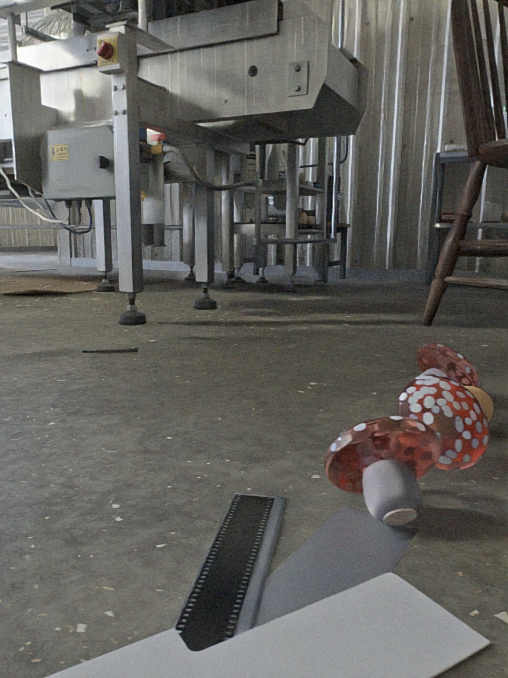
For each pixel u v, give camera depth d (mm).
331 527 426
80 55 1598
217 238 3382
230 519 434
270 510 450
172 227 2813
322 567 373
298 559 382
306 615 324
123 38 1225
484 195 2660
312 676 279
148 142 1517
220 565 373
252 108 1400
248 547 395
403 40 2706
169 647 297
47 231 7579
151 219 1555
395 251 2911
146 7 1320
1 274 2972
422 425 429
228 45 1401
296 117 1743
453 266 1350
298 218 2274
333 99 1682
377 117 2840
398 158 2813
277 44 1344
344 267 2933
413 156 2791
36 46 1666
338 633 310
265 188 2245
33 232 7363
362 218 2961
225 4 1740
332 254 3070
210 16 1397
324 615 324
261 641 303
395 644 302
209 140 1599
